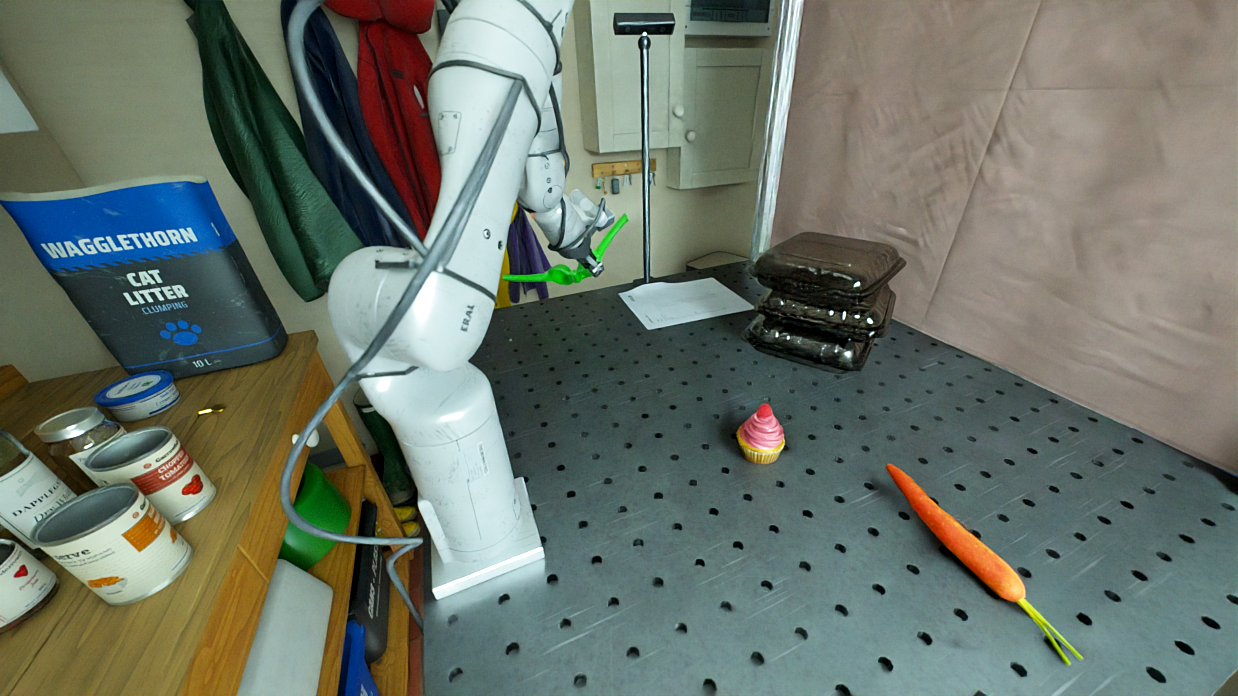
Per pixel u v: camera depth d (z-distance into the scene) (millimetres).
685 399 719
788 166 1131
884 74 843
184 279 777
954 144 757
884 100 856
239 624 542
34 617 456
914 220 856
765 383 752
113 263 729
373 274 307
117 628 444
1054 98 626
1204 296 541
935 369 773
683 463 595
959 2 705
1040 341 710
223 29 1068
